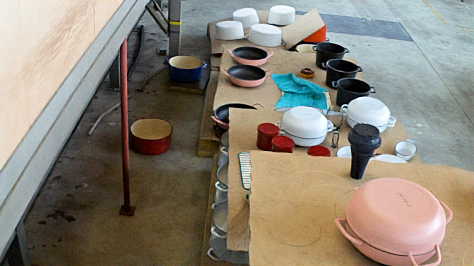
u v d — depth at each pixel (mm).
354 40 5631
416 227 1208
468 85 4873
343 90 3282
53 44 1444
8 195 1190
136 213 2908
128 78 4327
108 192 3046
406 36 5936
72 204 2920
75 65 1670
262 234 1347
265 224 1382
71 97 1631
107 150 3423
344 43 5518
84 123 3692
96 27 1893
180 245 2719
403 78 4856
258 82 3513
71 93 1642
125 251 2642
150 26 5489
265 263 1257
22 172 1273
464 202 1526
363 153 1528
